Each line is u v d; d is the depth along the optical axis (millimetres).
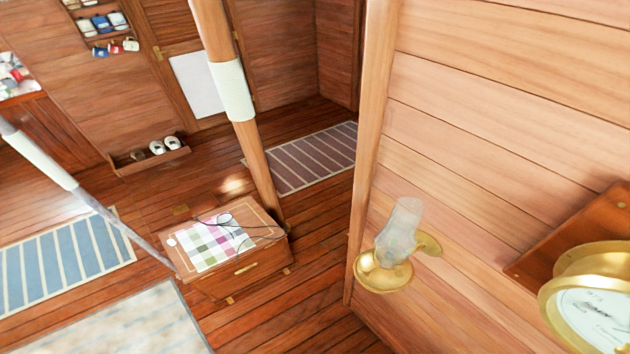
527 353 543
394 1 336
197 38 2404
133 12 2020
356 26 2477
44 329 1581
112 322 1608
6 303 1690
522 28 258
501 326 566
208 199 2335
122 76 2299
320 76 3373
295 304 1677
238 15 2437
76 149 2506
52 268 1883
